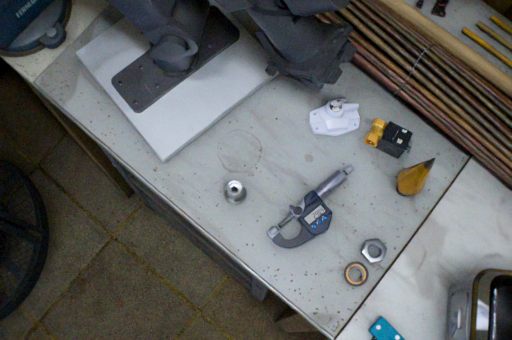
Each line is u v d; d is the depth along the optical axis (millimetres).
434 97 758
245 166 813
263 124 830
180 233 1740
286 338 1656
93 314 1672
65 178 1786
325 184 788
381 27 774
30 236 1595
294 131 828
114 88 828
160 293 1690
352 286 767
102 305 1680
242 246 782
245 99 837
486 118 756
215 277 1705
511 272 647
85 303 1681
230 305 1682
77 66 856
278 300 1686
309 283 768
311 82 749
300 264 775
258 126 829
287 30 638
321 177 809
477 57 831
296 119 833
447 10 885
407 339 742
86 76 851
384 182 807
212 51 834
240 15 880
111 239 1736
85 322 1665
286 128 829
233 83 830
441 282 762
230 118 833
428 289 760
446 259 771
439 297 757
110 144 821
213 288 1696
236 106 834
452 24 878
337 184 790
